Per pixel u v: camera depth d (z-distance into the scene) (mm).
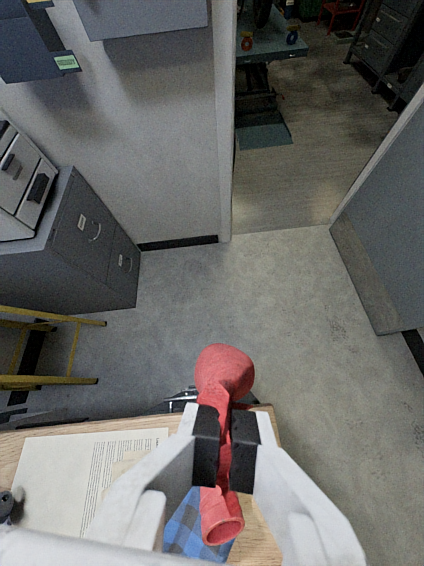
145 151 830
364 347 1104
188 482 59
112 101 669
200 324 1216
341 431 947
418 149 791
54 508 331
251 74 2685
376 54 2188
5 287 853
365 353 1090
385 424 949
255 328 1185
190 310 1259
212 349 267
